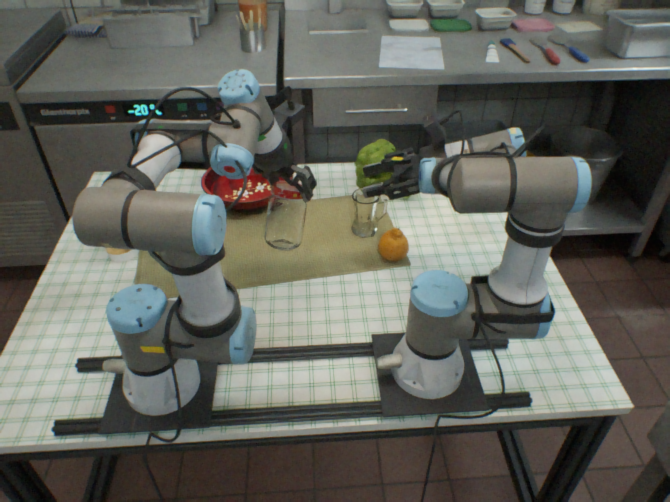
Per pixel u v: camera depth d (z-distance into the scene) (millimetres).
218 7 2233
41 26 1952
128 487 1602
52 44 2022
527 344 1068
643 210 2399
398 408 927
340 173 1546
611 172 2637
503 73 1744
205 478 1624
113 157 1805
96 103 1682
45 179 1951
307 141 2655
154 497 1580
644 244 2302
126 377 910
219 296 759
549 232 743
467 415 947
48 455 946
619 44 1807
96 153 1791
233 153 798
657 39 1784
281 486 1605
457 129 2553
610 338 2039
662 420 869
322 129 2620
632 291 2231
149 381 883
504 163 709
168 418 912
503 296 825
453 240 1316
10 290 2236
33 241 2121
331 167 1571
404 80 1736
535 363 1033
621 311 2145
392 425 942
